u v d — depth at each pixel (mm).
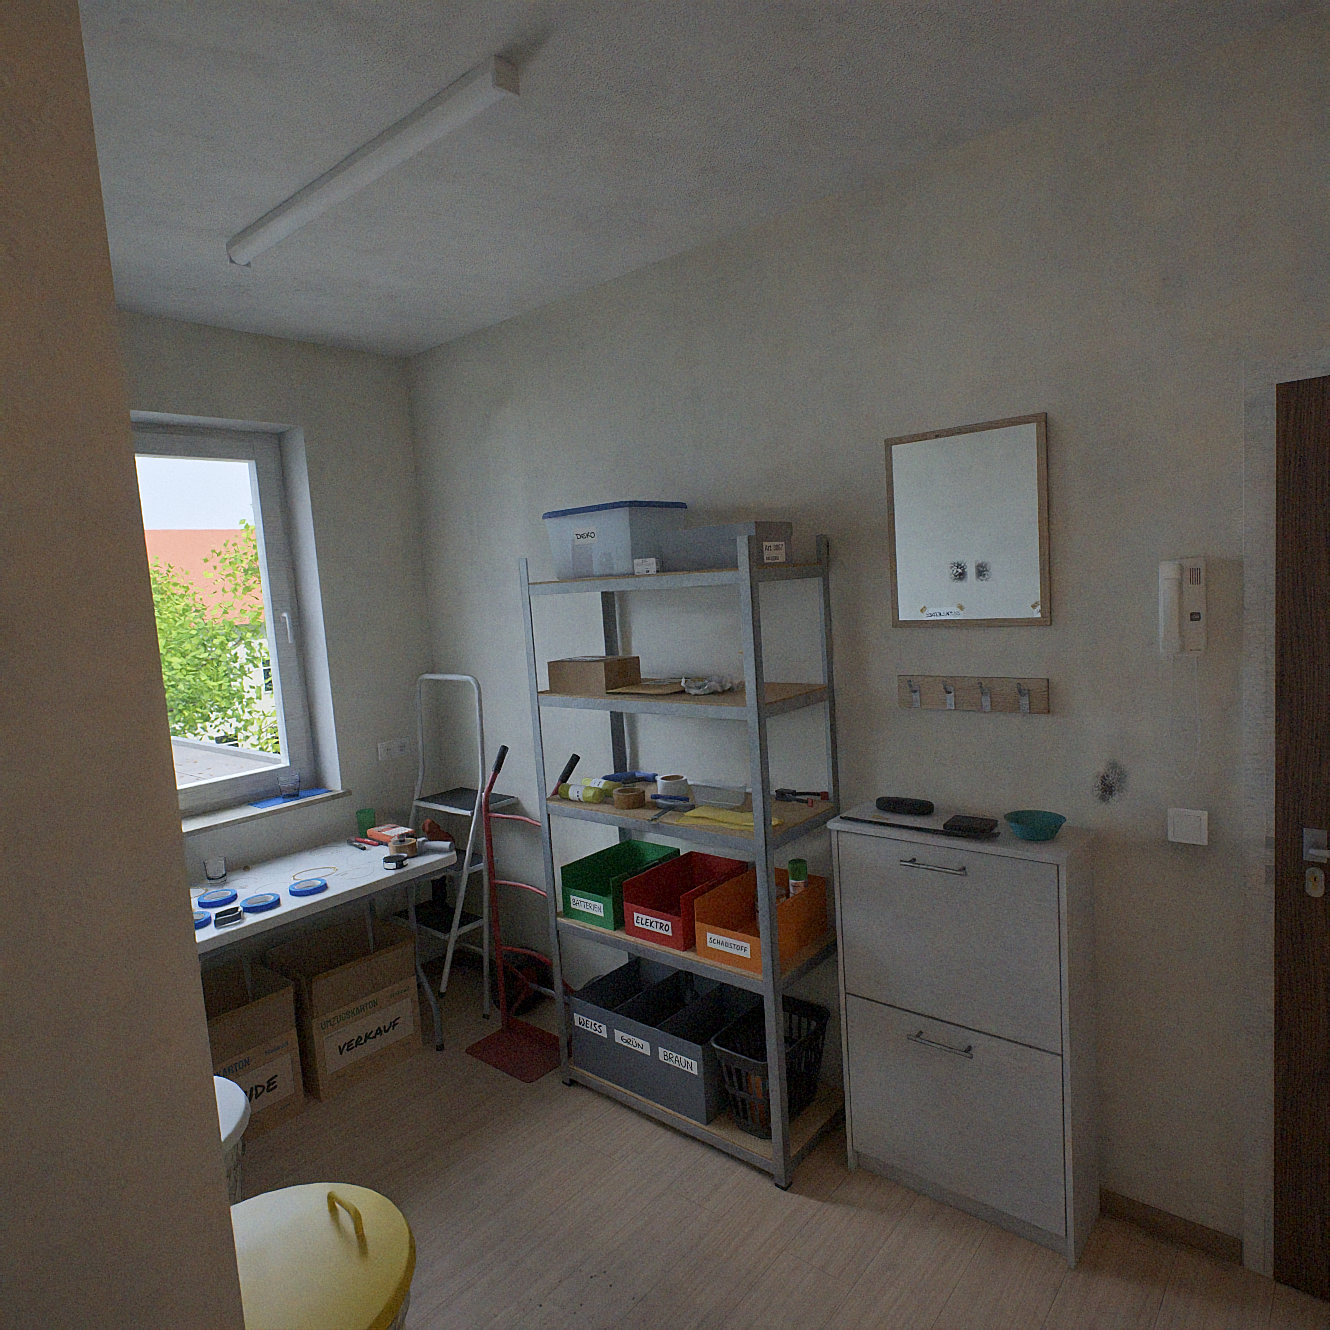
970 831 2145
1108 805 2113
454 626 3746
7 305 419
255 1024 2758
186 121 1814
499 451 3417
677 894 2895
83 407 444
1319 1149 1889
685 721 2960
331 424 3498
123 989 461
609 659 2731
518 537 3405
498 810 3700
